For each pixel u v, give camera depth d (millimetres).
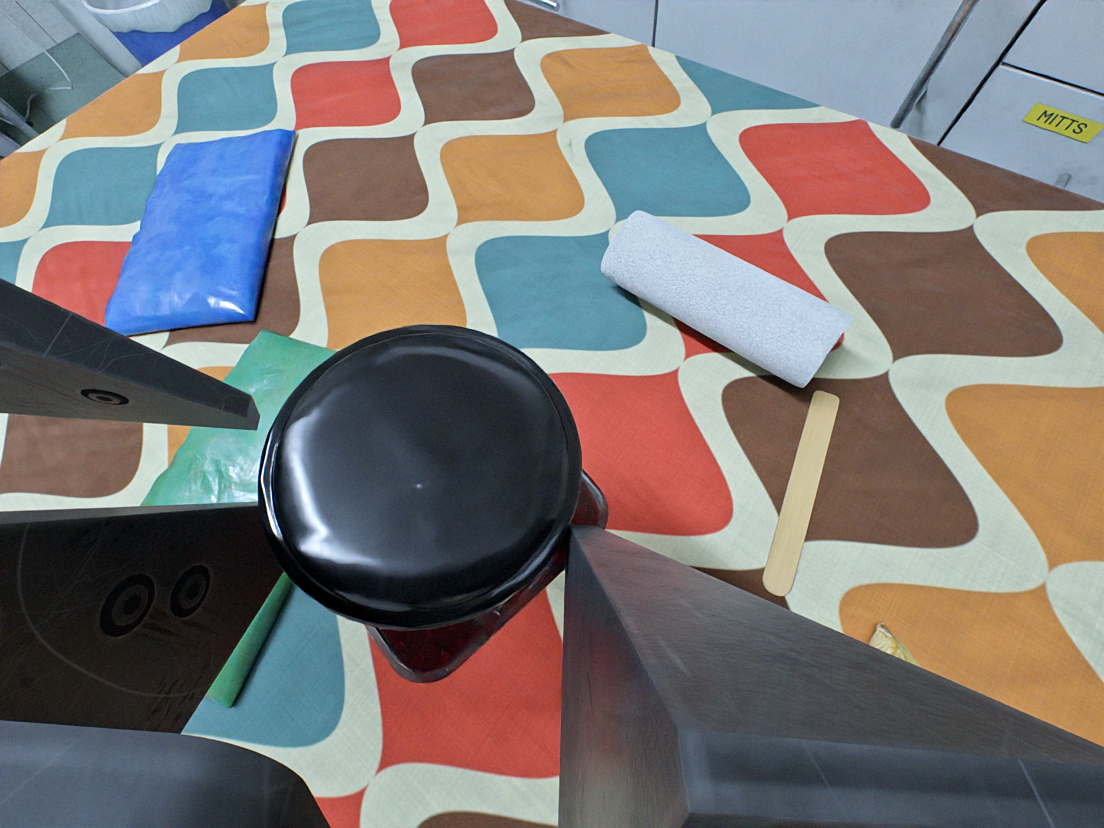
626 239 345
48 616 56
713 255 328
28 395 105
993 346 345
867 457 321
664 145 460
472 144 486
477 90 521
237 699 296
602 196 440
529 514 93
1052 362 336
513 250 423
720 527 311
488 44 554
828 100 569
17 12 1752
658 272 336
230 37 613
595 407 354
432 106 517
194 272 423
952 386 335
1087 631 270
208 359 405
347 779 273
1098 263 364
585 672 50
